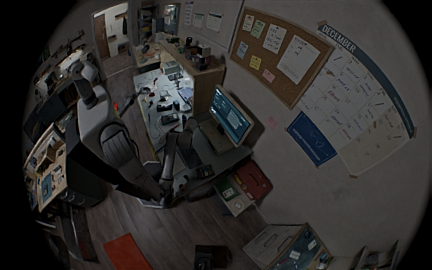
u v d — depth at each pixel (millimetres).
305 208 821
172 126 1011
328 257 631
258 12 441
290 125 685
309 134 604
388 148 240
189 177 837
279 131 774
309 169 686
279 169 915
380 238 220
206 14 710
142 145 1627
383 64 147
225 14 598
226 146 956
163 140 926
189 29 986
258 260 810
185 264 989
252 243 1160
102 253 629
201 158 930
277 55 531
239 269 1069
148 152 1602
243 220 1440
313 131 577
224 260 1115
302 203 833
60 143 526
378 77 196
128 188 672
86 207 807
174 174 821
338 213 562
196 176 853
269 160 969
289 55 481
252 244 1136
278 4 342
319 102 486
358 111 338
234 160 983
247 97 868
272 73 614
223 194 1044
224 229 1336
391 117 199
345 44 250
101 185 1137
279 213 1155
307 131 607
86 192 750
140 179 410
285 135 747
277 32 451
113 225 947
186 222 1283
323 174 608
